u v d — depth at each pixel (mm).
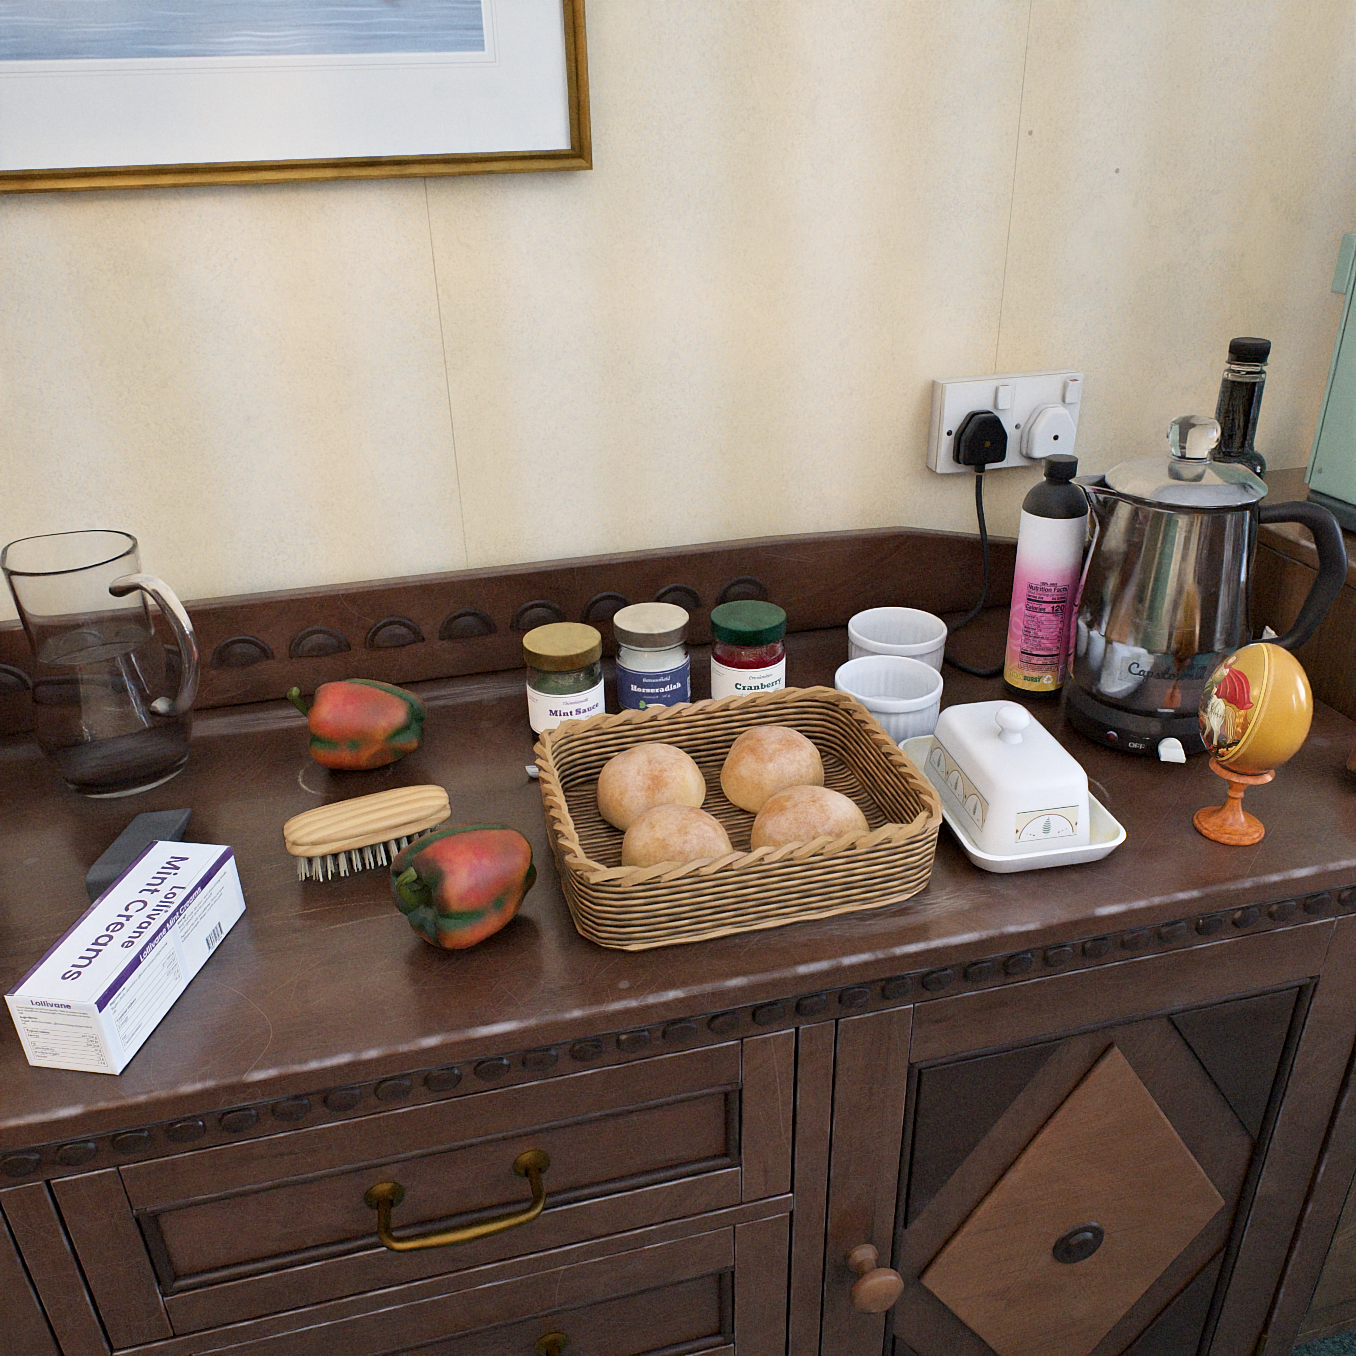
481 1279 800
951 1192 899
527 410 1045
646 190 989
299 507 1032
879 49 986
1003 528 1222
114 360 945
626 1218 811
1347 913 860
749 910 736
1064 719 988
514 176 959
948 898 774
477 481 1062
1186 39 1047
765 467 1126
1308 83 1093
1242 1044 903
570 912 770
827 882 741
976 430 1106
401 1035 672
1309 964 876
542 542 1103
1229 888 780
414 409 1020
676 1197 814
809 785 844
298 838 789
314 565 1058
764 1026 762
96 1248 706
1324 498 1078
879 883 753
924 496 1182
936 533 1152
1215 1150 962
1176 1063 899
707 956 727
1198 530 842
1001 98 1029
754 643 963
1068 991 822
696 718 899
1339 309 1207
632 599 1097
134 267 920
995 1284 957
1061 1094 881
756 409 1098
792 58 973
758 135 992
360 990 707
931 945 734
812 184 1021
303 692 1056
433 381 1014
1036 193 1074
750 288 1047
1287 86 1089
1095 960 814
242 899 775
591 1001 694
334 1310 778
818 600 1148
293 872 818
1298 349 1216
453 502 1065
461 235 969
